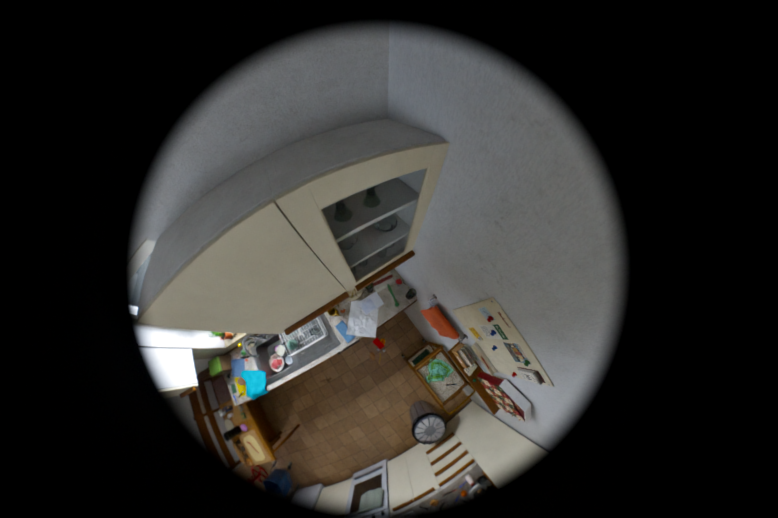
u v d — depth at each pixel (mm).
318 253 413
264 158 317
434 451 1001
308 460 1138
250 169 294
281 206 233
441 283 832
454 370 1227
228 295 291
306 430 1373
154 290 140
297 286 478
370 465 1150
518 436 607
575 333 222
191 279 186
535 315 346
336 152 280
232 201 229
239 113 192
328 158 267
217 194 258
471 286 603
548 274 268
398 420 1474
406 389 1670
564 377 266
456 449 884
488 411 1127
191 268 175
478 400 1263
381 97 348
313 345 1166
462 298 712
